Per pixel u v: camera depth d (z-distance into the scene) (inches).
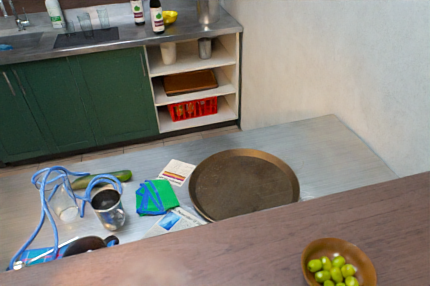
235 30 84.82
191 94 98.78
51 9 87.71
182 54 99.30
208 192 37.54
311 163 40.80
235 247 21.87
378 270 20.05
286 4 59.70
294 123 48.00
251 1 76.67
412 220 22.90
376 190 25.32
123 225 34.48
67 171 35.54
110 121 93.85
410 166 37.47
